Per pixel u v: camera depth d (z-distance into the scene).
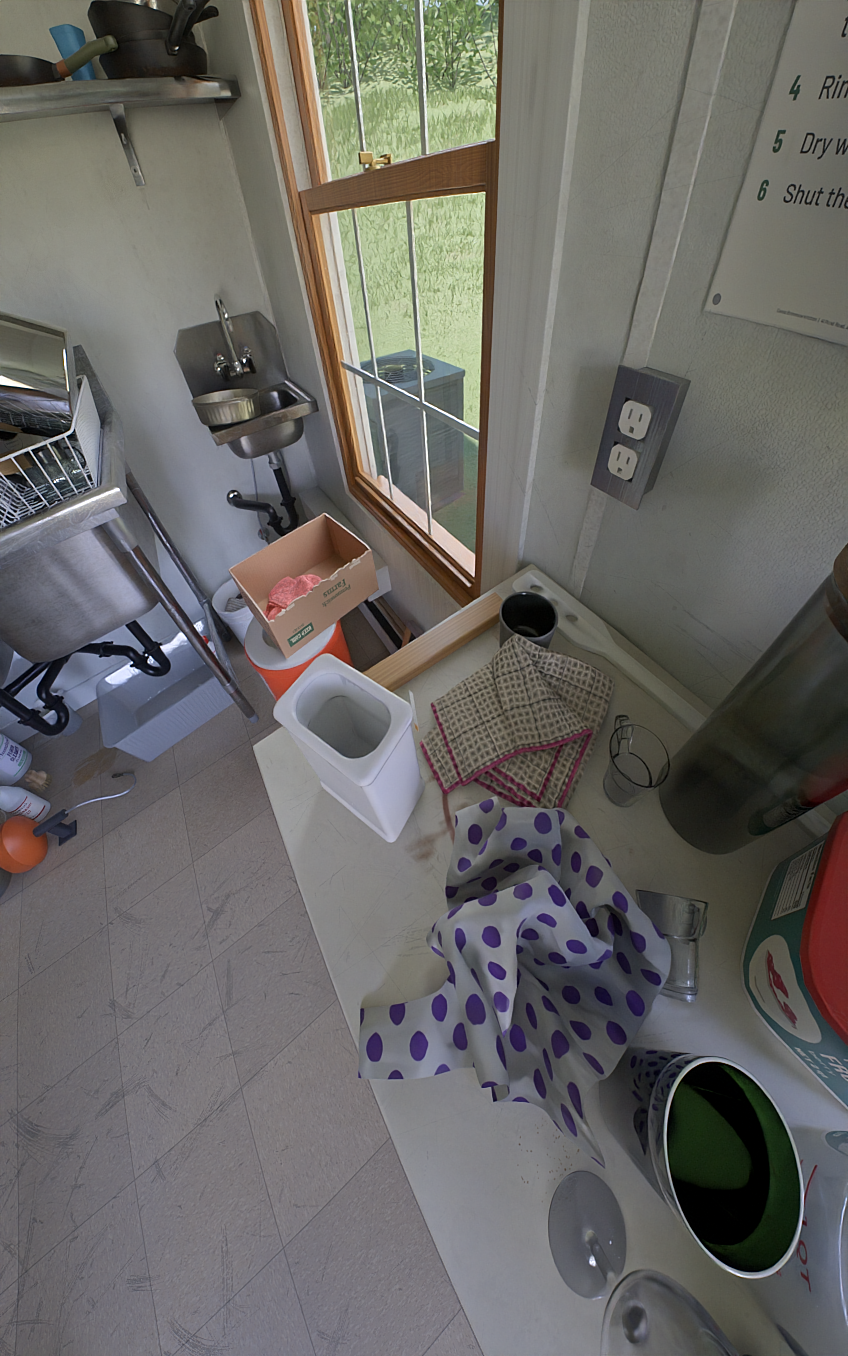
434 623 1.184
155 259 1.010
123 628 1.520
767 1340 0.176
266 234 1.015
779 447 0.294
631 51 0.251
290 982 0.971
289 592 1.070
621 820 0.377
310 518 1.712
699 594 0.411
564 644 0.524
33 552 0.749
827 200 0.207
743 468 0.323
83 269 0.925
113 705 1.558
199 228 1.033
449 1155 0.241
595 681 0.434
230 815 1.255
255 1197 0.725
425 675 0.501
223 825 1.235
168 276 1.049
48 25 0.663
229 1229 0.692
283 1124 0.800
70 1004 0.931
